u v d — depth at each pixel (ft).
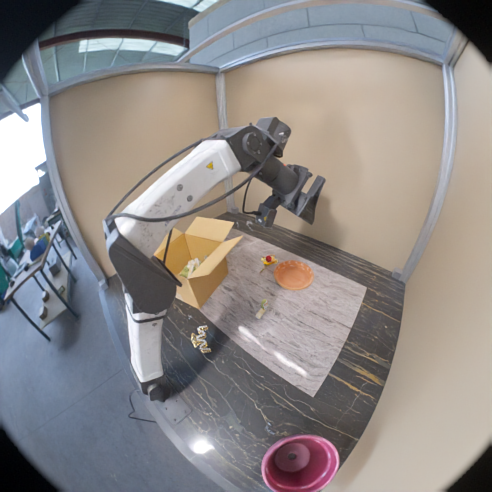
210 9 1.147
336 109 1.630
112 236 0.487
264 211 1.214
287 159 2.552
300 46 1.175
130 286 0.565
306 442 0.730
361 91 1.264
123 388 2.982
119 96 1.335
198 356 1.480
